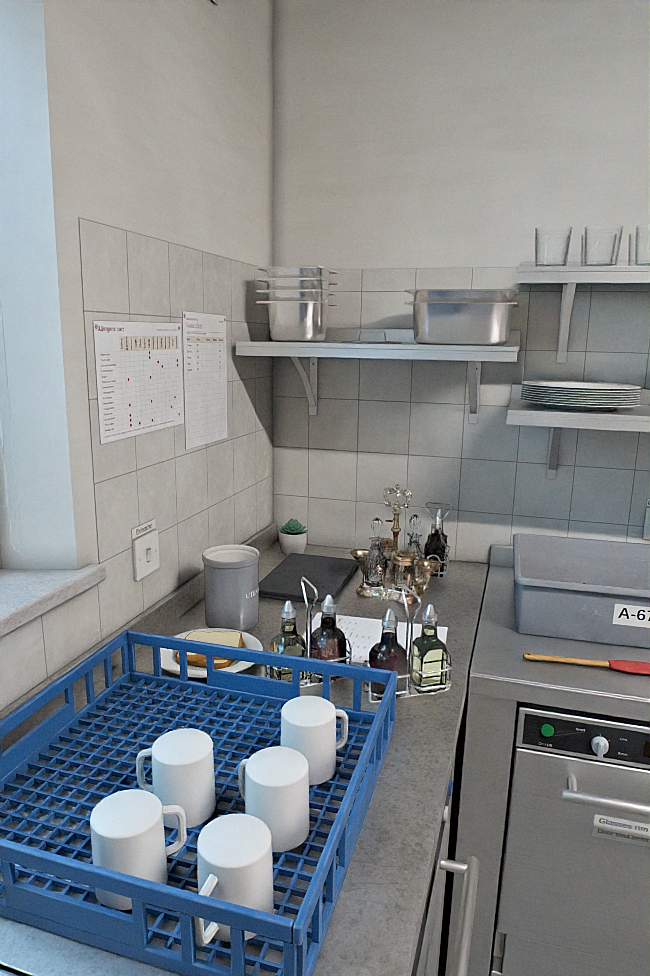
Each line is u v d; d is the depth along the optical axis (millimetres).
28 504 1111
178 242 1374
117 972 637
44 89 972
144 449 1312
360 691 1067
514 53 1582
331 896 701
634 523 1725
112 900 695
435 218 1718
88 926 659
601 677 1234
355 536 1969
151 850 700
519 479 1791
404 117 1688
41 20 951
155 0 1215
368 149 1731
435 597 1616
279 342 1602
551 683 1211
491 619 1491
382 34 1661
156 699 1117
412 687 1192
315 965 646
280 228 1846
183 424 1455
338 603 1571
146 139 1230
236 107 1575
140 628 1324
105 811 713
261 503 1937
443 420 1820
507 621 1481
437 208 1711
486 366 1756
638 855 1229
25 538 1124
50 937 673
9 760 904
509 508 1816
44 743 974
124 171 1174
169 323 1361
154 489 1361
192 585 1527
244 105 1615
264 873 665
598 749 1182
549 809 1264
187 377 1452
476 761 1296
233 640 1297
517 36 1572
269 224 1829
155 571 1390
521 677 1232
